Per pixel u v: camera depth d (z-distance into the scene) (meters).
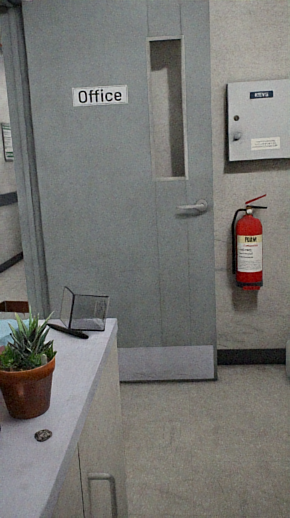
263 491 1.763
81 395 0.723
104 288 2.564
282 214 2.646
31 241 2.571
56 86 2.372
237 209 2.660
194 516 1.658
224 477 1.851
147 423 2.256
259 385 2.569
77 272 2.554
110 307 2.583
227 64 2.517
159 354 2.622
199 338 2.595
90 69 2.349
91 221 2.496
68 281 2.566
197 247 2.498
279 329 2.776
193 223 2.474
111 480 0.709
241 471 1.881
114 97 2.367
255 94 2.444
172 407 2.389
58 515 0.546
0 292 4.739
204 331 2.586
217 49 2.506
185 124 2.378
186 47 2.309
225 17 2.473
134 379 2.658
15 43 2.377
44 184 2.470
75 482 0.632
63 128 2.410
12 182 6.108
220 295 2.765
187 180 2.433
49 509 0.509
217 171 2.629
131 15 2.293
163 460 1.974
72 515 0.610
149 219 2.480
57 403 0.703
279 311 2.755
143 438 2.137
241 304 2.765
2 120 5.835
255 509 1.676
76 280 2.563
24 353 0.660
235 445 2.051
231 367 2.804
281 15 2.450
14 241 6.103
